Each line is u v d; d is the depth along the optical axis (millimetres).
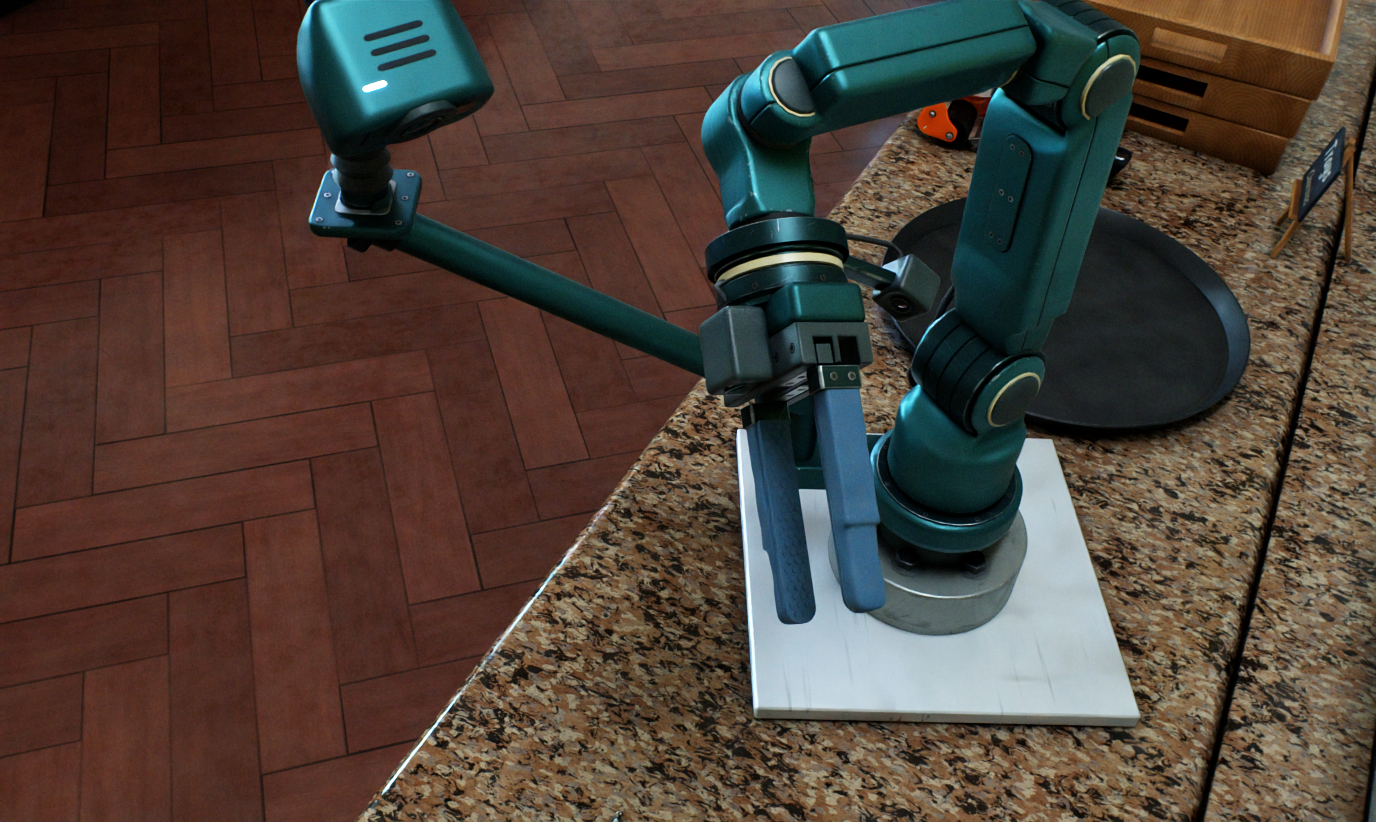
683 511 1031
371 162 717
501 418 2381
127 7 3461
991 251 770
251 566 2097
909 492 890
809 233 579
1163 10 1506
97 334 2491
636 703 897
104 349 2461
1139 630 968
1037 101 646
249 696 1918
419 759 857
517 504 2228
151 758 1835
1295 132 1412
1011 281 762
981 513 892
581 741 873
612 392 2449
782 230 577
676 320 2617
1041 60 628
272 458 2276
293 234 2760
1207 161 1467
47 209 2778
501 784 846
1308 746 901
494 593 2084
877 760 875
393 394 2413
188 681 1932
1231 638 971
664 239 2819
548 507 2226
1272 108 1408
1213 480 1090
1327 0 1550
